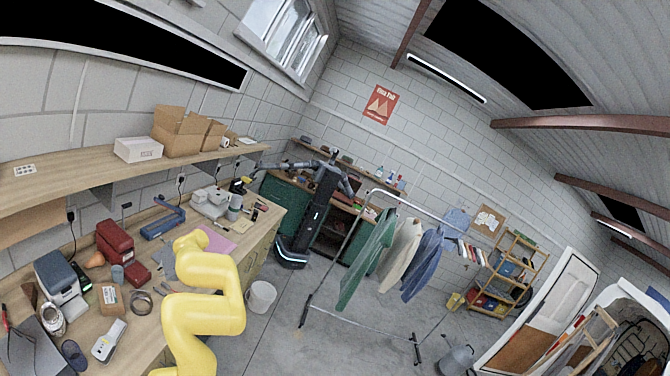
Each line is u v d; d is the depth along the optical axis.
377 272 2.237
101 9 0.360
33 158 0.339
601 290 3.480
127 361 0.464
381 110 3.688
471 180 3.765
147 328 0.644
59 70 0.346
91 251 0.732
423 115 3.638
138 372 0.459
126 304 0.666
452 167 3.759
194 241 0.680
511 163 3.617
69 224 0.605
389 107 3.665
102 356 0.380
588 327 0.911
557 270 1.291
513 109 2.690
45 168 0.367
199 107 1.329
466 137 3.629
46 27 0.189
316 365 1.753
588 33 0.711
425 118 3.645
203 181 1.819
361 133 3.799
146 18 0.576
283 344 1.839
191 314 0.342
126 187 0.962
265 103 2.295
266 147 2.141
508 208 3.755
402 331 2.665
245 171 2.671
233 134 1.624
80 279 0.536
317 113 3.798
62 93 0.402
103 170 0.584
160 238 1.134
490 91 2.683
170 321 0.307
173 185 1.415
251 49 1.529
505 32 1.384
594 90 1.105
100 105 0.615
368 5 2.166
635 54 0.422
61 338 0.310
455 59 2.422
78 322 0.426
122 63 0.626
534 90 1.865
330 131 3.838
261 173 3.298
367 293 3.219
